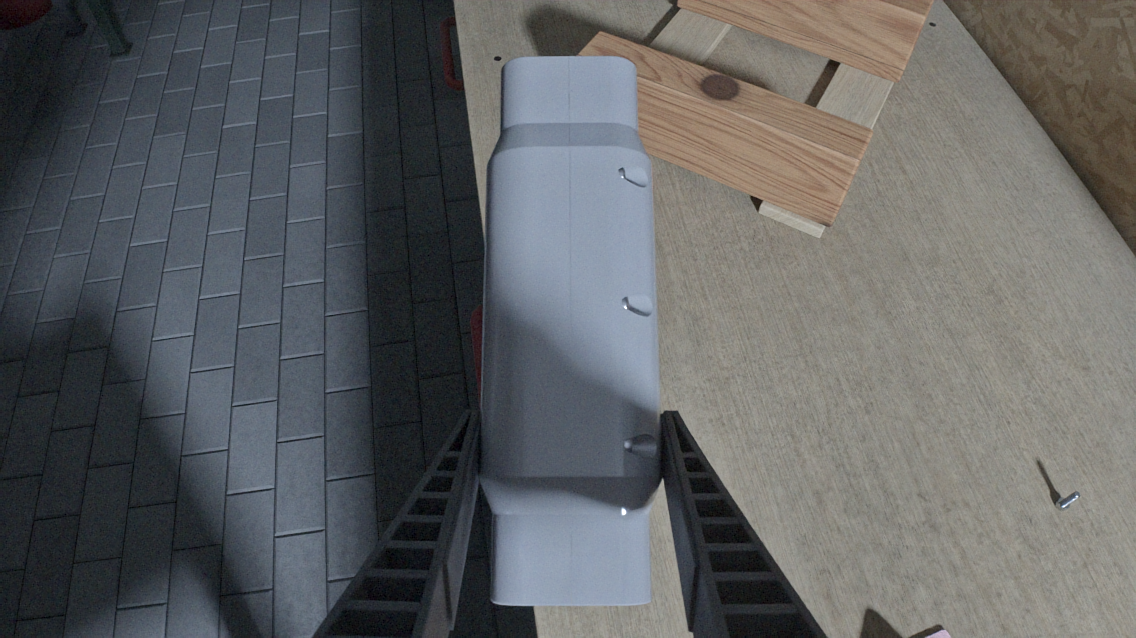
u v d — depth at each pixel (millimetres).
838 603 481
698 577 144
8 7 2304
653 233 204
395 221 1843
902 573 491
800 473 534
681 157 681
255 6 2394
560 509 182
